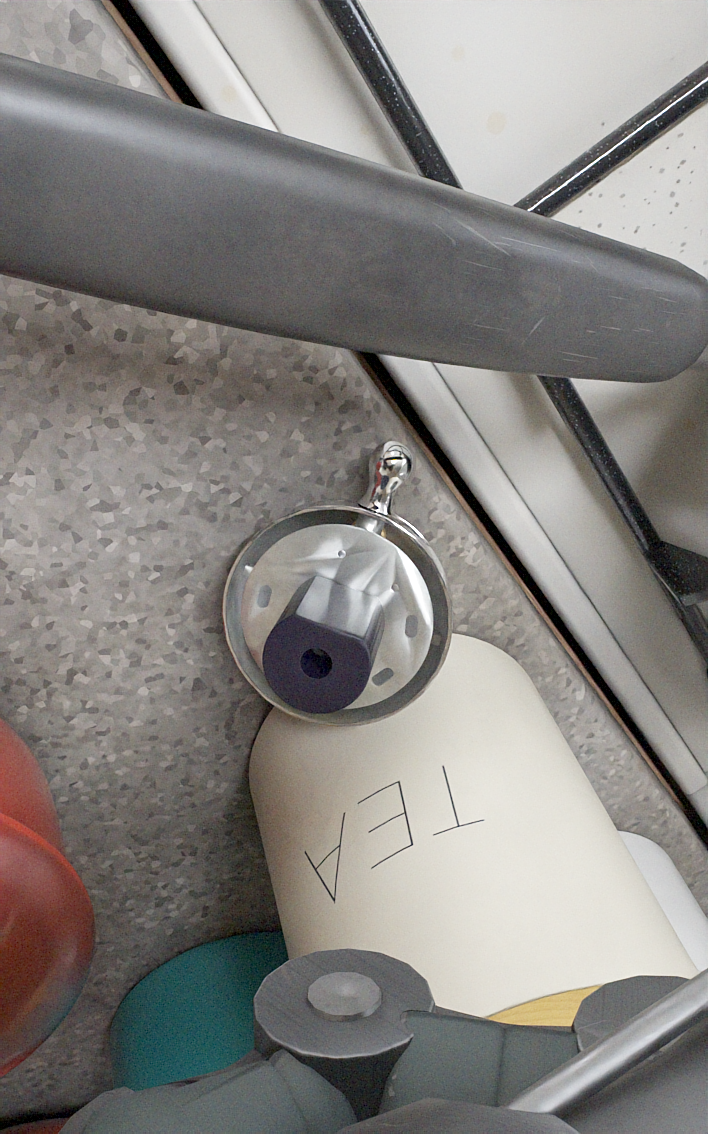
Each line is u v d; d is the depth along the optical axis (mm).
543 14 274
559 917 250
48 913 249
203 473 285
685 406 354
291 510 276
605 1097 61
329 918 274
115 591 299
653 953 251
